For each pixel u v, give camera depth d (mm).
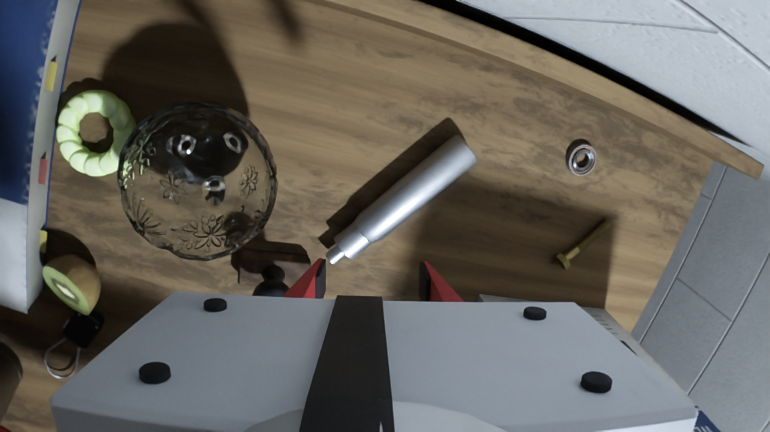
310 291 200
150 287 404
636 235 489
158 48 326
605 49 282
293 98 365
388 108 383
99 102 315
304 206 403
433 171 383
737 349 809
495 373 88
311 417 60
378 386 70
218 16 327
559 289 495
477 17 363
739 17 114
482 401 78
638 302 532
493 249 457
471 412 74
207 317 109
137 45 321
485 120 403
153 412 67
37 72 274
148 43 323
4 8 248
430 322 114
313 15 341
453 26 298
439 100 388
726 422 785
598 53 310
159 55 328
